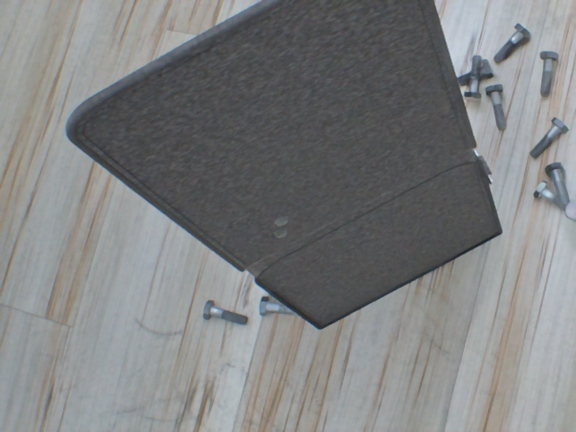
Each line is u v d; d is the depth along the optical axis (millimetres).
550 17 1120
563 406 1014
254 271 818
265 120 611
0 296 1081
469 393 1024
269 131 626
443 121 744
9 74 1151
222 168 637
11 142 1128
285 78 581
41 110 1136
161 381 1046
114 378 1050
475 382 1026
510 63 1110
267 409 1032
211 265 1075
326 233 823
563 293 1043
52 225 1099
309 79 595
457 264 1058
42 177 1114
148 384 1046
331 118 652
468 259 1058
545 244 1057
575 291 1043
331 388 1033
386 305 1052
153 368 1050
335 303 996
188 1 1157
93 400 1045
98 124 522
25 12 1172
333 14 547
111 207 1099
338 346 1044
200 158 611
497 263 1055
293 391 1035
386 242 907
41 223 1100
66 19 1164
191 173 622
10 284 1084
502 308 1043
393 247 927
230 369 1045
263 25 523
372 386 1031
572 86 1098
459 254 1056
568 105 1093
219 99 564
